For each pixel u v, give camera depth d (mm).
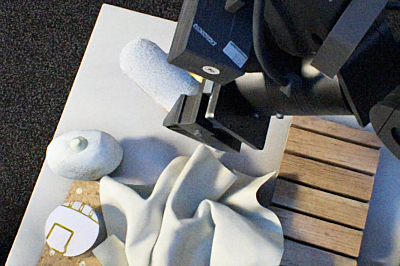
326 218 647
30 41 1554
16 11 1579
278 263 587
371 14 320
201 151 651
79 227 622
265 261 587
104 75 727
